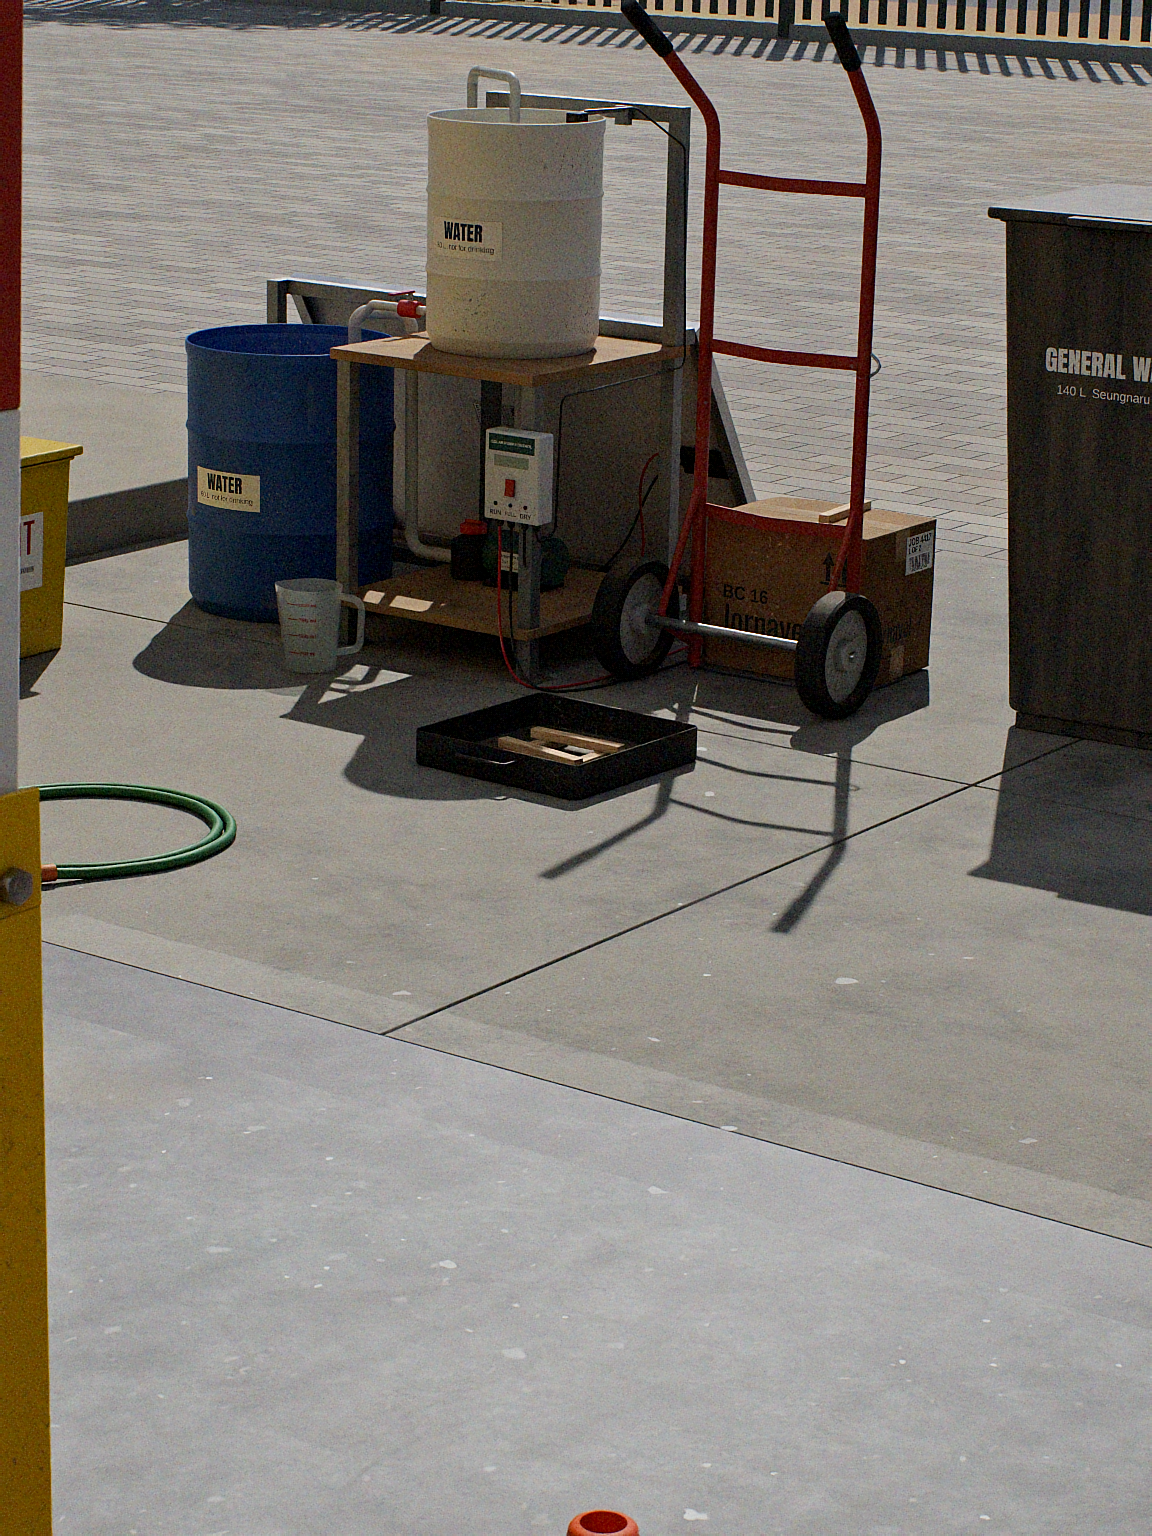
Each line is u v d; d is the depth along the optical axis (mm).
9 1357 2056
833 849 5384
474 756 5713
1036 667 6051
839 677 6141
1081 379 5866
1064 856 5376
